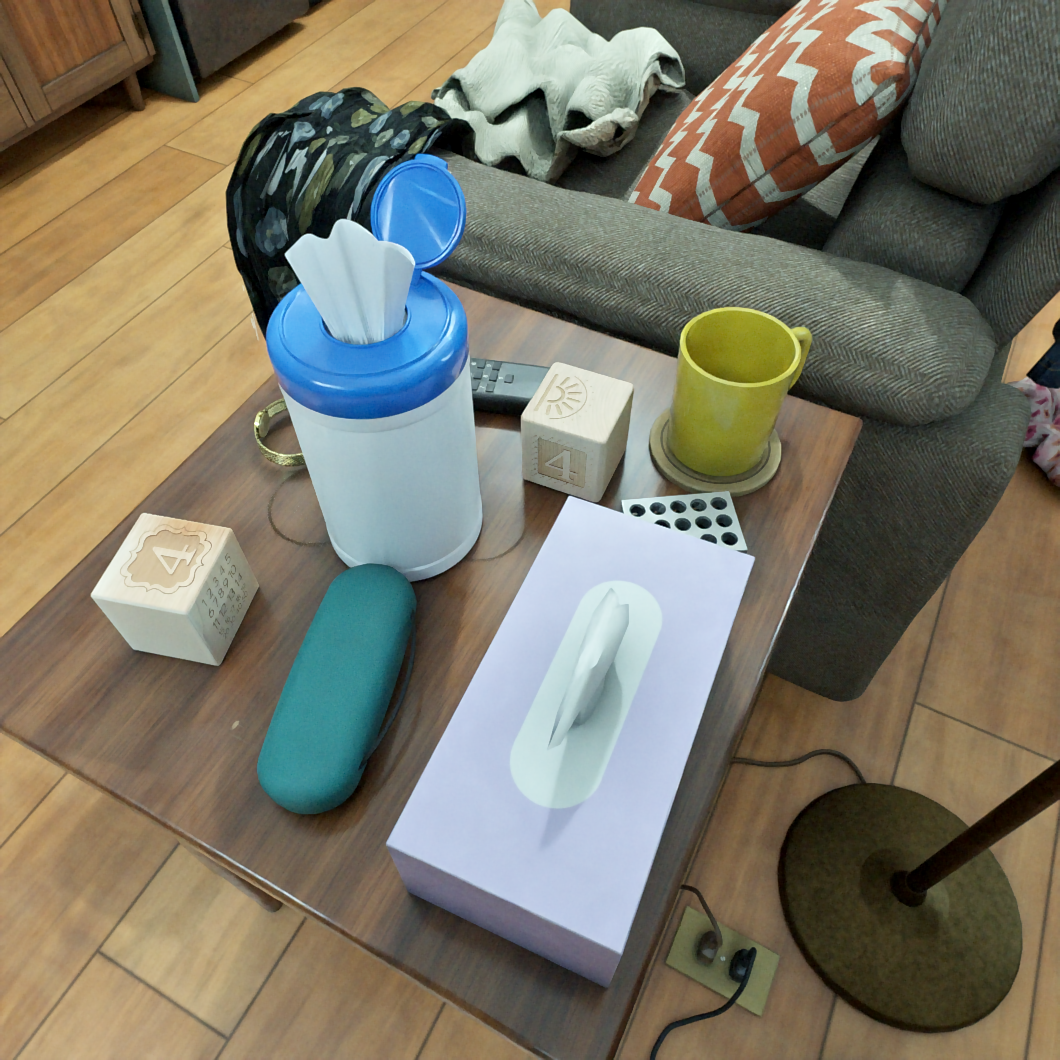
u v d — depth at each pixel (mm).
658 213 784
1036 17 594
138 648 537
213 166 1989
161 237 1822
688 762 496
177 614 485
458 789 400
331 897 452
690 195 833
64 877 1037
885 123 727
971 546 1324
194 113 2133
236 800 484
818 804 1066
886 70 666
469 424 506
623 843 385
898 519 788
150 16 2026
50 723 513
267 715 515
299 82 2228
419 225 469
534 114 1090
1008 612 1253
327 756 459
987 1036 933
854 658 979
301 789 452
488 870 378
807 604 943
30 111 1844
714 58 1269
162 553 507
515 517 605
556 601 463
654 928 443
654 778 403
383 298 427
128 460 1441
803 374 704
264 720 513
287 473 631
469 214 798
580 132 998
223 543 512
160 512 610
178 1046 931
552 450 586
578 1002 423
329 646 499
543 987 427
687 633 450
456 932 442
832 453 640
